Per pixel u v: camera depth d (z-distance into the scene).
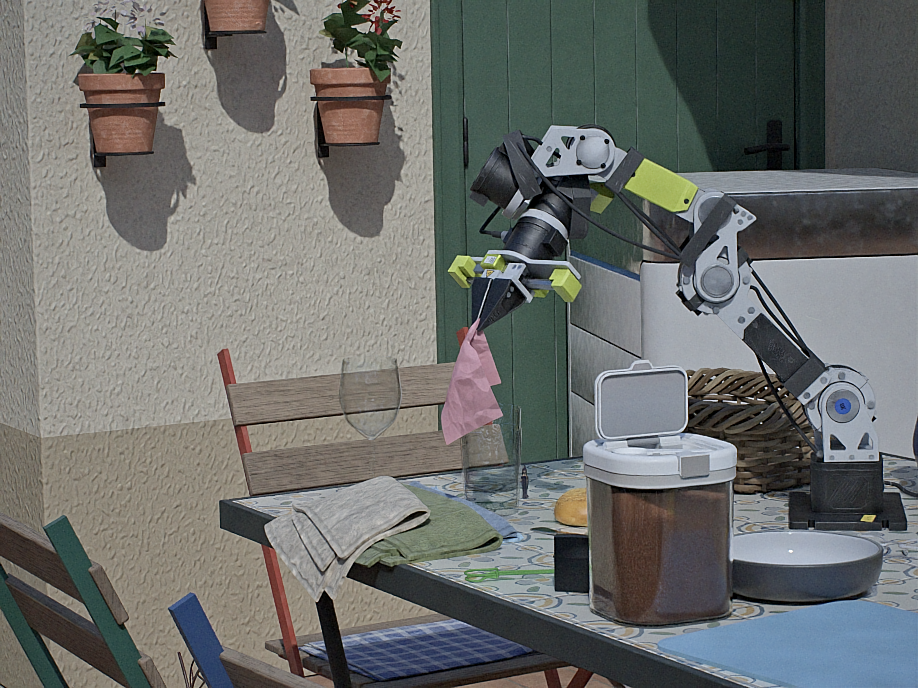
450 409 2.563
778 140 5.336
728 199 2.587
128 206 4.555
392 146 4.837
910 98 5.191
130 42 4.416
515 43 4.964
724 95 5.253
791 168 5.369
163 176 4.586
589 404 4.842
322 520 2.573
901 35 5.200
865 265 4.380
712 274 2.598
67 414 4.533
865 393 2.625
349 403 3.330
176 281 4.622
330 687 4.765
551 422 5.104
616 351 4.590
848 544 2.356
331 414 3.312
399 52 4.824
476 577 2.389
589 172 2.586
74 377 4.533
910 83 5.187
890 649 2.057
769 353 2.617
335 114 4.587
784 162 5.357
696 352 4.344
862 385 2.624
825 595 2.230
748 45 5.274
